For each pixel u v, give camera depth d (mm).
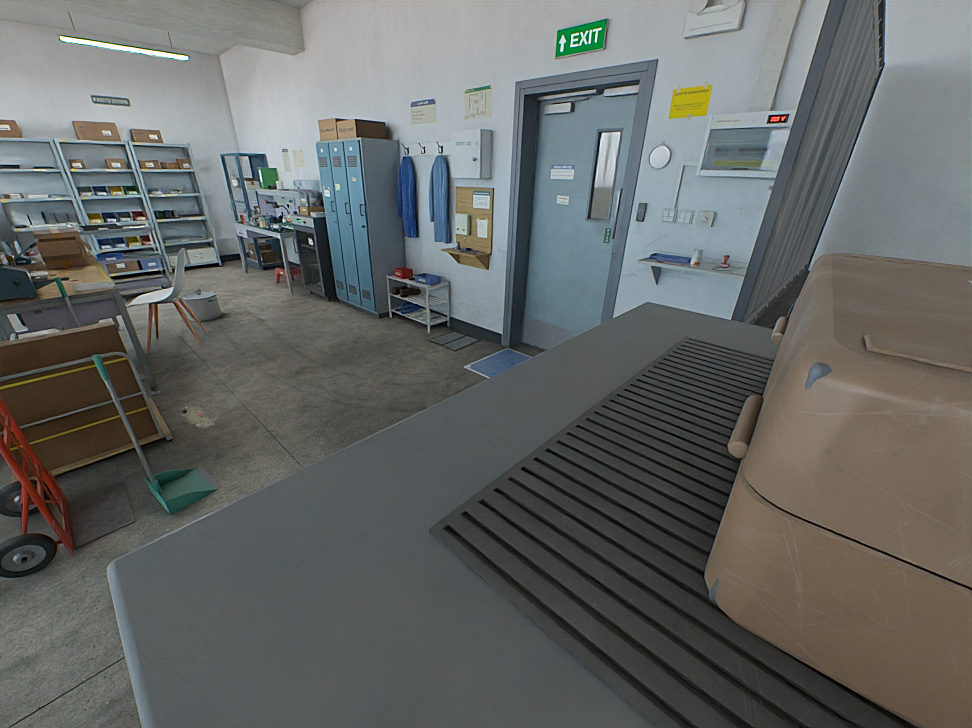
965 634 85
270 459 2255
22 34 4737
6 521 1805
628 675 113
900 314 119
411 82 3584
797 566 104
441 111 3452
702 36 2062
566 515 168
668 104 2276
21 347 1815
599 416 235
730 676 113
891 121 1709
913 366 84
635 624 125
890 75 1668
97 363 1589
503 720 103
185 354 3521
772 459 103
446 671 114
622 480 185
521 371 291
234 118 6514
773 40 1856
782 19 1811
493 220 3438
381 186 3960
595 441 213
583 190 2988
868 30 1038
